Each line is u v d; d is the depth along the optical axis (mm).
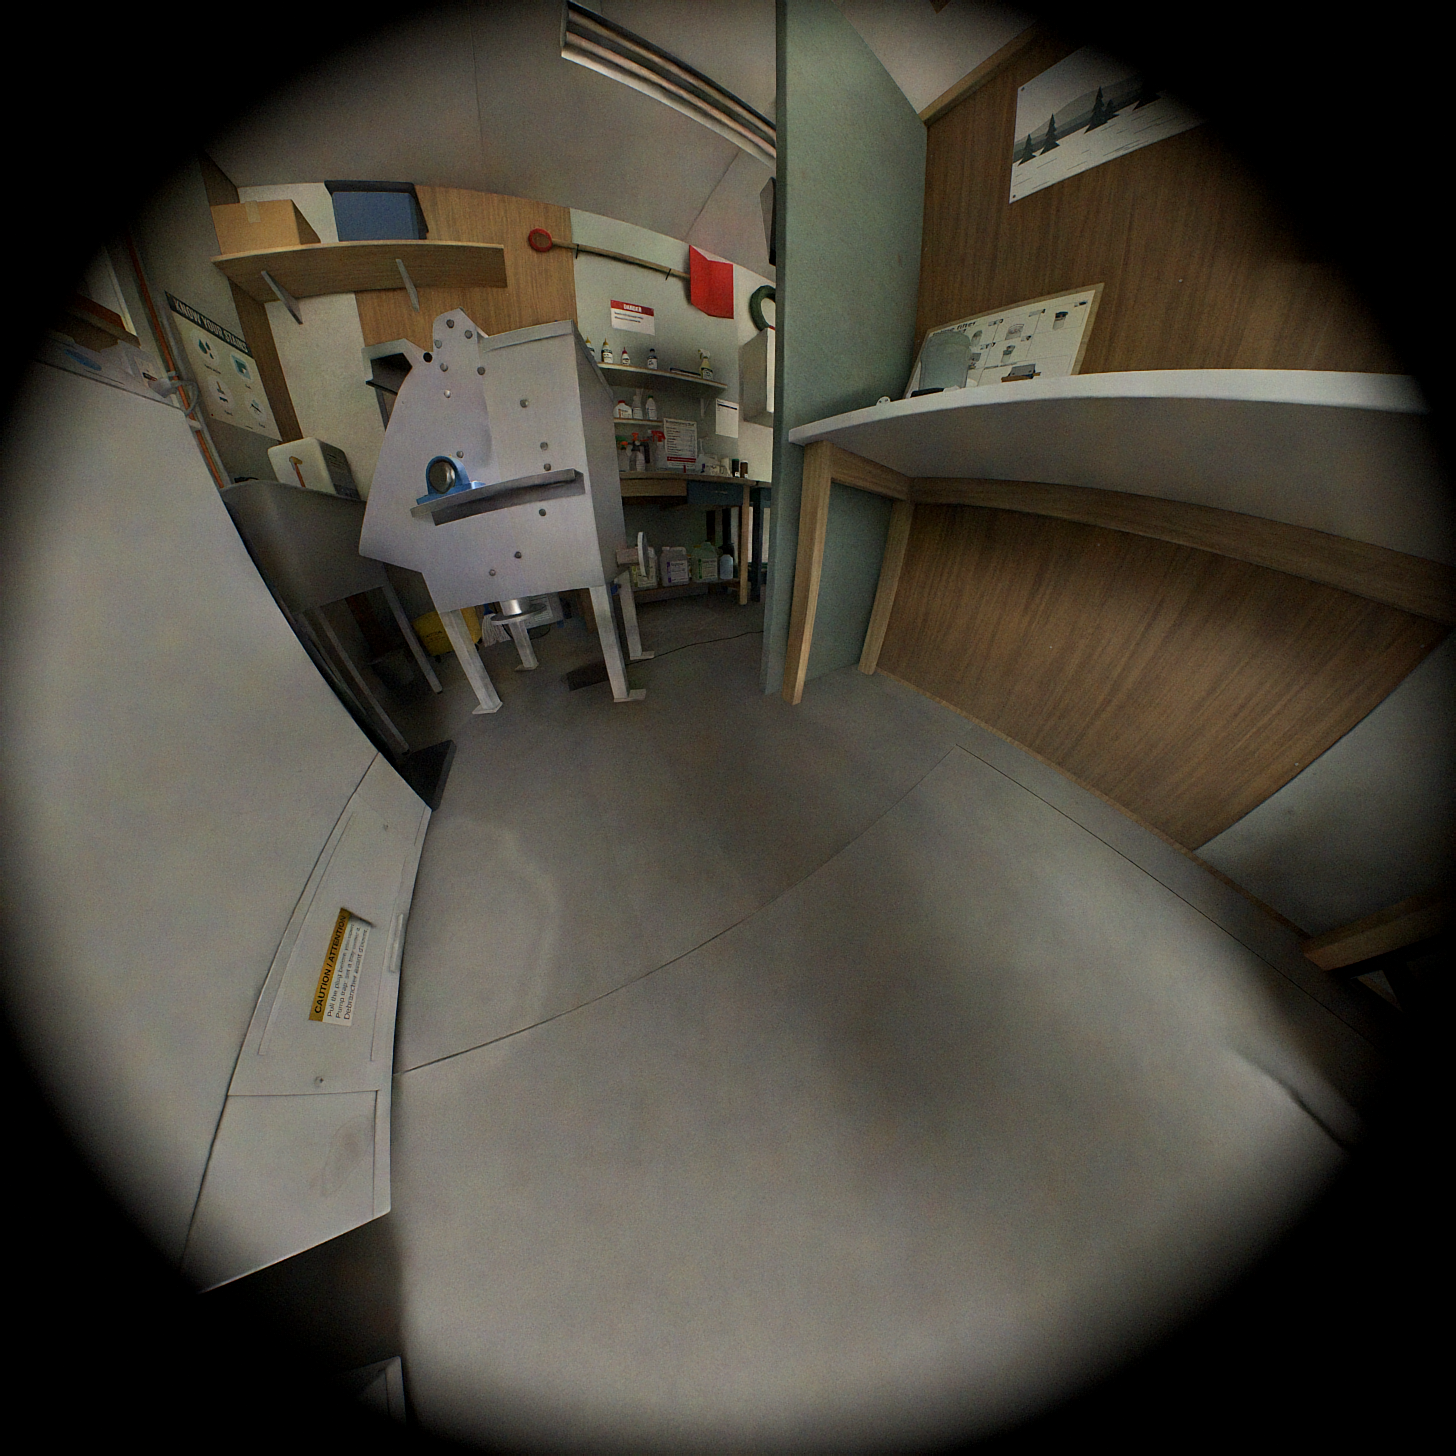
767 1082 237
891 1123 180
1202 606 257
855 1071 236
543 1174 139
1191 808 321
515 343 357
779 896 456
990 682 768
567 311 912
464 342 331
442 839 512
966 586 741
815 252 296
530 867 486
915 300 424
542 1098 205
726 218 696
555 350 390
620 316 1038
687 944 392
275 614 222
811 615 777
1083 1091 137
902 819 568
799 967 357
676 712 930
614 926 410
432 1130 144
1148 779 410
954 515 685
